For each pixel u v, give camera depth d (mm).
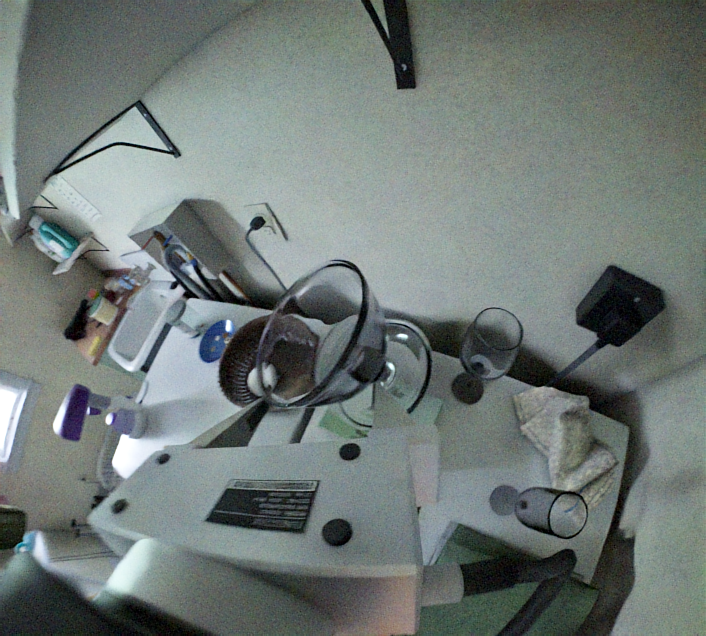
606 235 194
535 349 499
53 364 1152
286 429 535
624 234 176
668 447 257
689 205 91
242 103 200
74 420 438
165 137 255
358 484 58
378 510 50
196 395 633
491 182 226
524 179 199
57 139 85
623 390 420
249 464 73
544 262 294
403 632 57
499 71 101
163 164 326
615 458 303
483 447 430
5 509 740
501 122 150
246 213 451
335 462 67
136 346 1130
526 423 404
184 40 81
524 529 366
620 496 349
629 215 153
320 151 269
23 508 998
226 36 104
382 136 222
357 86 163
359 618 51
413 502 51
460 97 143
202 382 641
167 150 289
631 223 158
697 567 125
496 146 179
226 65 142
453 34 83
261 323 546
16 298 766
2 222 321
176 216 439
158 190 409
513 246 302
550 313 380
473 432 442
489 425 438
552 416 373
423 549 403
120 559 1576
